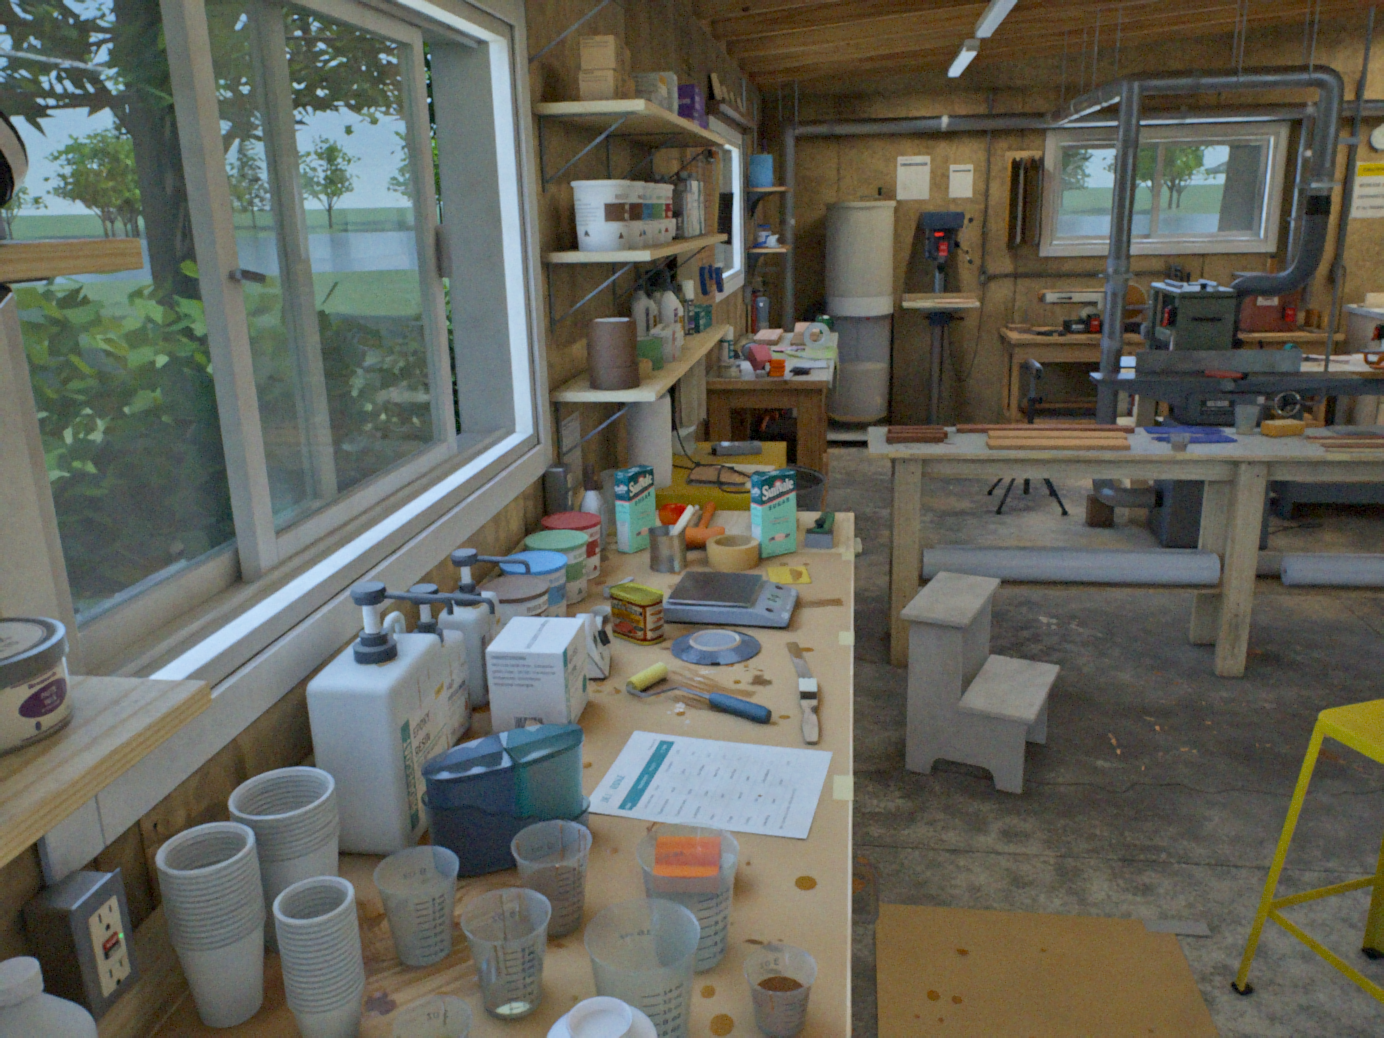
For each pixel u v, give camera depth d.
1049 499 6.105
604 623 1.954
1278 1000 2.265
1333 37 6.898
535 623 1.601
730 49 5.572
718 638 1.836
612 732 1.544
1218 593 3.764
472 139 2.086
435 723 1.324
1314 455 3.504
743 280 6.271
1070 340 7.018
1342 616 4.307
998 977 2.348
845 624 1.919
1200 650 4.021
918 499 3.785
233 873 0.958
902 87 7.331
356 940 0.949
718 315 5.237
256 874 0.988
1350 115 6.907
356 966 0.952
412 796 1.253
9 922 0.851
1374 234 7.166
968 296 7.252
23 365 0.858
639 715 1.594
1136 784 3.114
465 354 2.203
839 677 1.704
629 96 2.354
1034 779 3.155
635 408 2.758
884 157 7.465
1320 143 4.983
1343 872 2.690
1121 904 2.586
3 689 0.657
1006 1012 2.246
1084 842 2.840
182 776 1.050
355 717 1.208
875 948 2.451
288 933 0.913
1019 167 7.361
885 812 3.005
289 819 1.048
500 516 2.028
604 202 2.238
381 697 1.197
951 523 5.697
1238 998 2.274
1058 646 4.091
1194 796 3.043
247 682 1.162
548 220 2.319
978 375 7.766
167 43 1.179
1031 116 7.147
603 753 1.485
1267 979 2.326
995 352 7.707
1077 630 4.237
